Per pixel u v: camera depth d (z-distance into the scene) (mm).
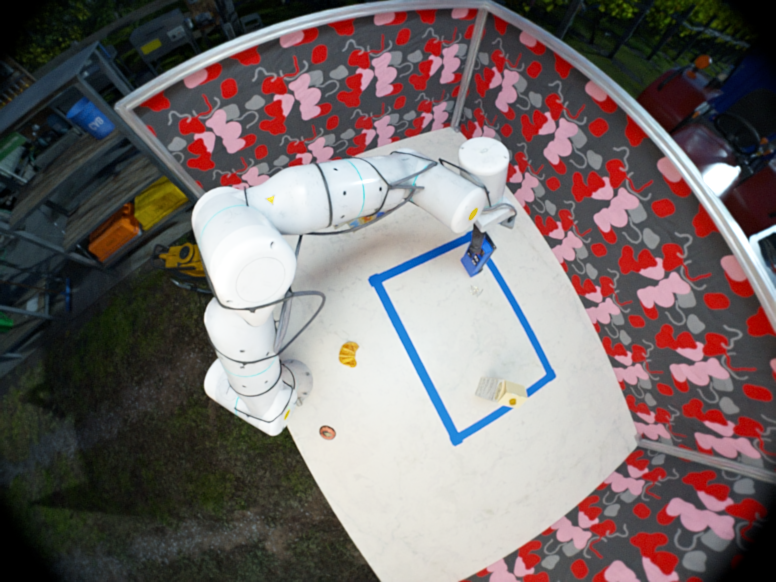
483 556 655
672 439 595
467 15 646
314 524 1340
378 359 904
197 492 1347
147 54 2309
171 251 1583
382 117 1019
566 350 906
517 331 932
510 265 1012
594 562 434
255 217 273
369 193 395
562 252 974
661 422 642
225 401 468
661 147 399
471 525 705
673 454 572
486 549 665
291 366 805
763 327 294
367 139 1109
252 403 418
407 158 469
